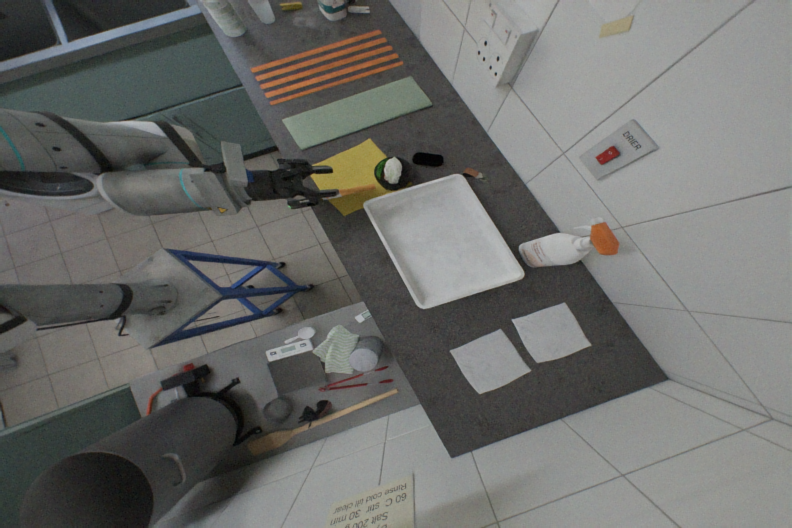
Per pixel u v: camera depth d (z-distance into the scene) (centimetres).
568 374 61.0
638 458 44.5
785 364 37.5
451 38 65.0
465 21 57.6
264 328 152.3
